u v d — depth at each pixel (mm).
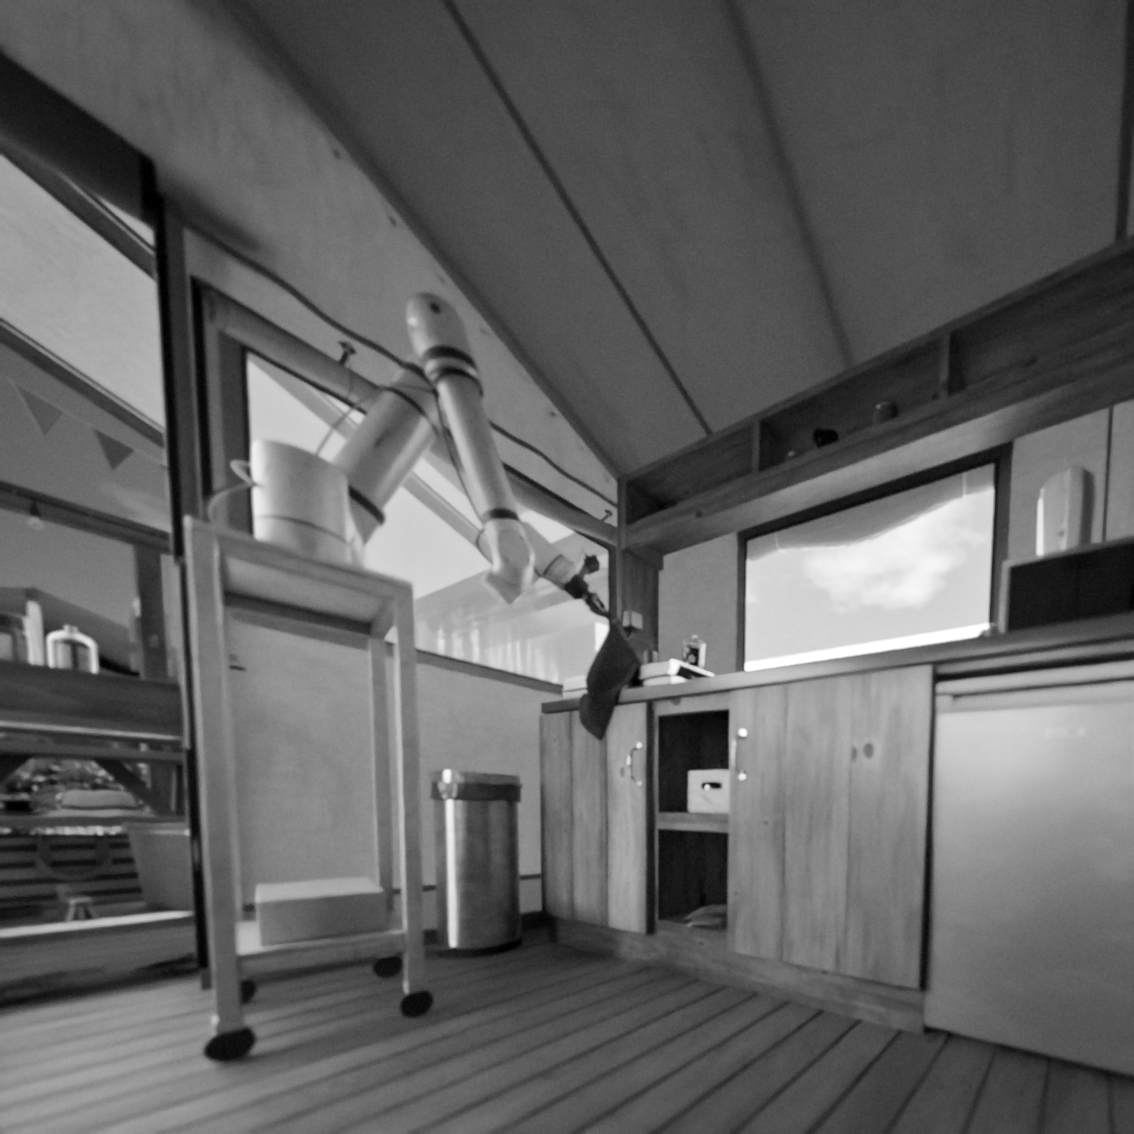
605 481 2384
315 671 1530
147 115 1213
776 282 1604
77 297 2250
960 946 1124
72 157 1073
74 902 1292
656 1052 1077
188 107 1273
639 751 1584
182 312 1281
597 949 1788
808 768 1274
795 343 1747
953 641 1082
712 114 1313
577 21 1216
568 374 2004
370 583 1112
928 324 1622
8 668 1152
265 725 1448
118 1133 781
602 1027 1192
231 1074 955
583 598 1658
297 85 1426
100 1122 807
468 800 1669
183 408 1290
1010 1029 1077
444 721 1842
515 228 1605
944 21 1114
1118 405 1483
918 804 1133
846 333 1693
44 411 2588
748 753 1368
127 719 1297
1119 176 1265
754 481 1797
